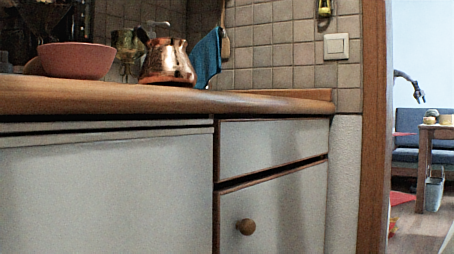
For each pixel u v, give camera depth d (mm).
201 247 638
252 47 1331
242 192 746
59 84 391
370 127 1106
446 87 4118
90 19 899
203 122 633
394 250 2176
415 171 3803
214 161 676
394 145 4422
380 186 1099
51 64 488
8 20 763
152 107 512
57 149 406
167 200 563
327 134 1168
